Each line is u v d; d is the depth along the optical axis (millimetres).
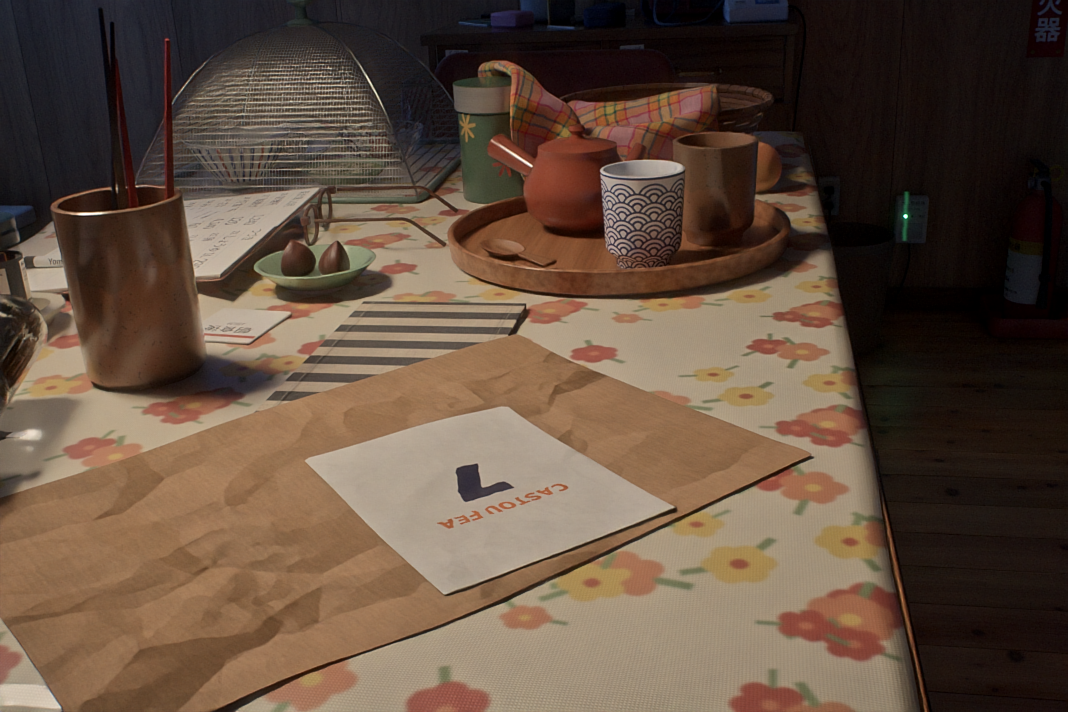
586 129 1216
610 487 597
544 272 899
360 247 985
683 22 2419
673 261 954
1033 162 2710
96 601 515
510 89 1163
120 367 752
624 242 920
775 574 516
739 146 949
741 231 985
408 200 1225
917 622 1678
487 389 722
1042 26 2646
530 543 548
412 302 895
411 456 631
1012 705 1498
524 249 985
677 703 425
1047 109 2712
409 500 589
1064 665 1570
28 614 503
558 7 2608
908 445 2220
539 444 649
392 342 812
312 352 814
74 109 3148
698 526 560
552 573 523
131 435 693
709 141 1012
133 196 777
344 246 993
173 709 430
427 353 788
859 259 2549
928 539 1893
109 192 782
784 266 951
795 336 798
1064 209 2790
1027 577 1775
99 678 452
